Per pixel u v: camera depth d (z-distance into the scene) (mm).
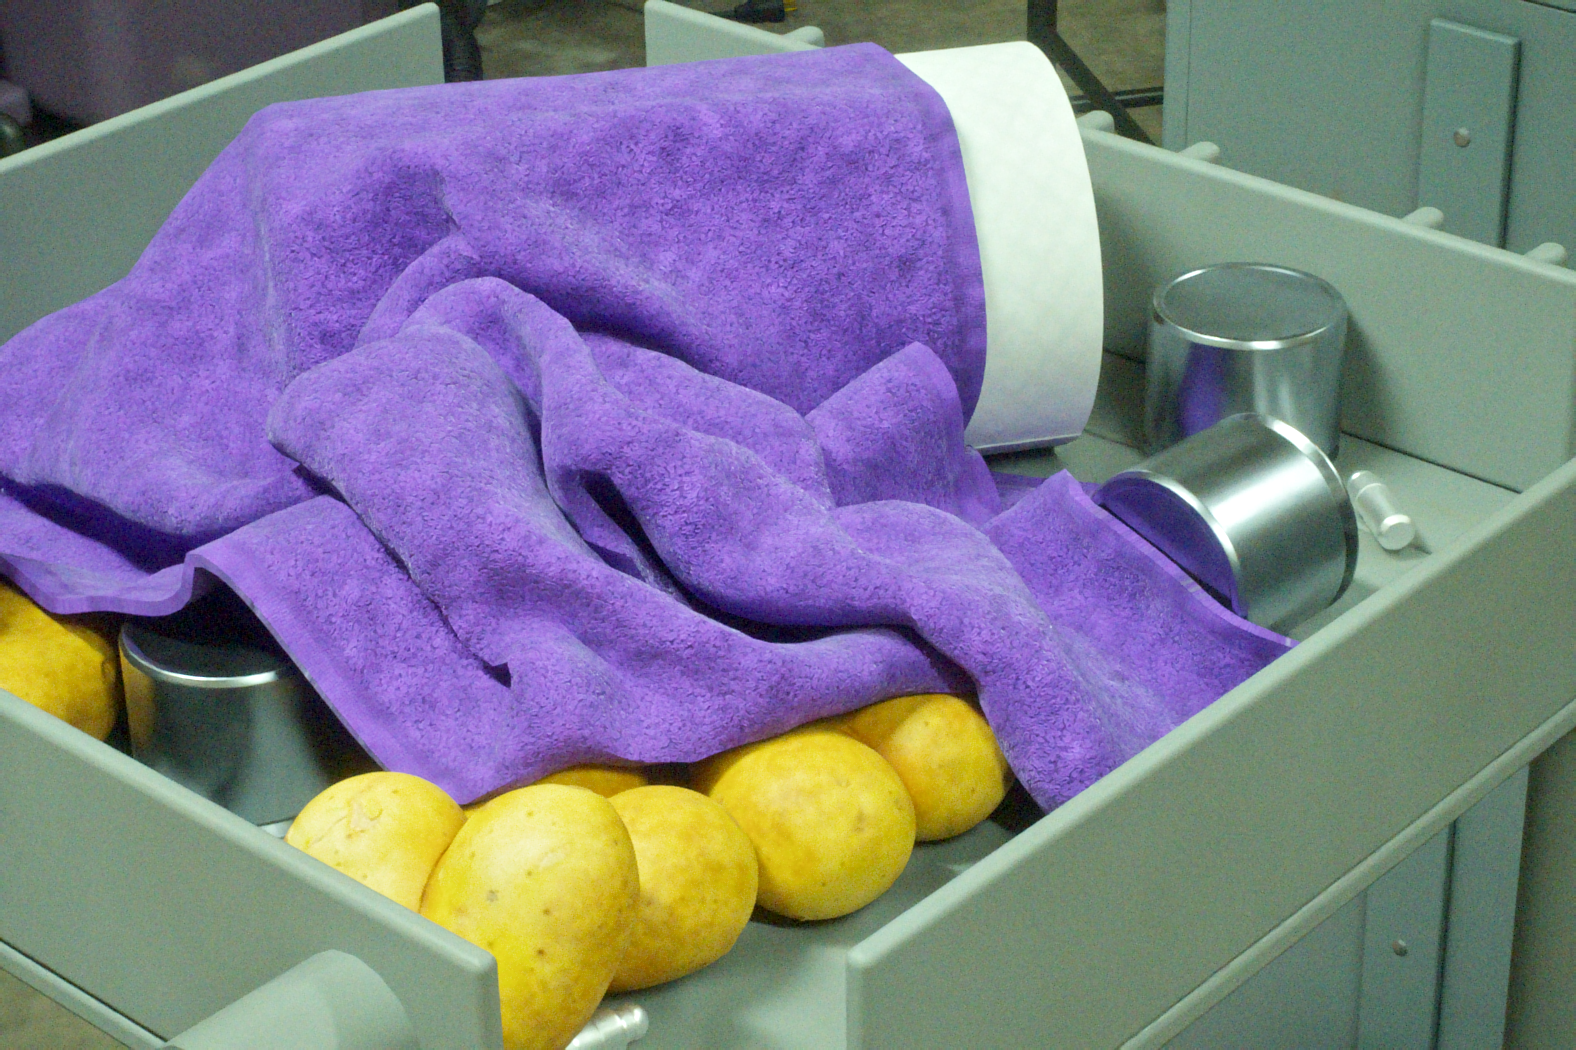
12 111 2951
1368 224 1058
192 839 786
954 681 883
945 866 890
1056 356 1026
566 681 848
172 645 900
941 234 1003
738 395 967
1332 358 1048
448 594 859
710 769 870
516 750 844
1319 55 1617
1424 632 871
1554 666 935
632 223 982
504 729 848
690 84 1021
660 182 986
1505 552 891
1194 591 939
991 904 756
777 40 1202
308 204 970
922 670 877
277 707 889
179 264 1011
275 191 979
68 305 1154
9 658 912
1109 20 4004
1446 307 1050
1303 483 950
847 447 979
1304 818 853
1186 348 1043
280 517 887
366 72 1223
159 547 1009
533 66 3915
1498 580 893
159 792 790
